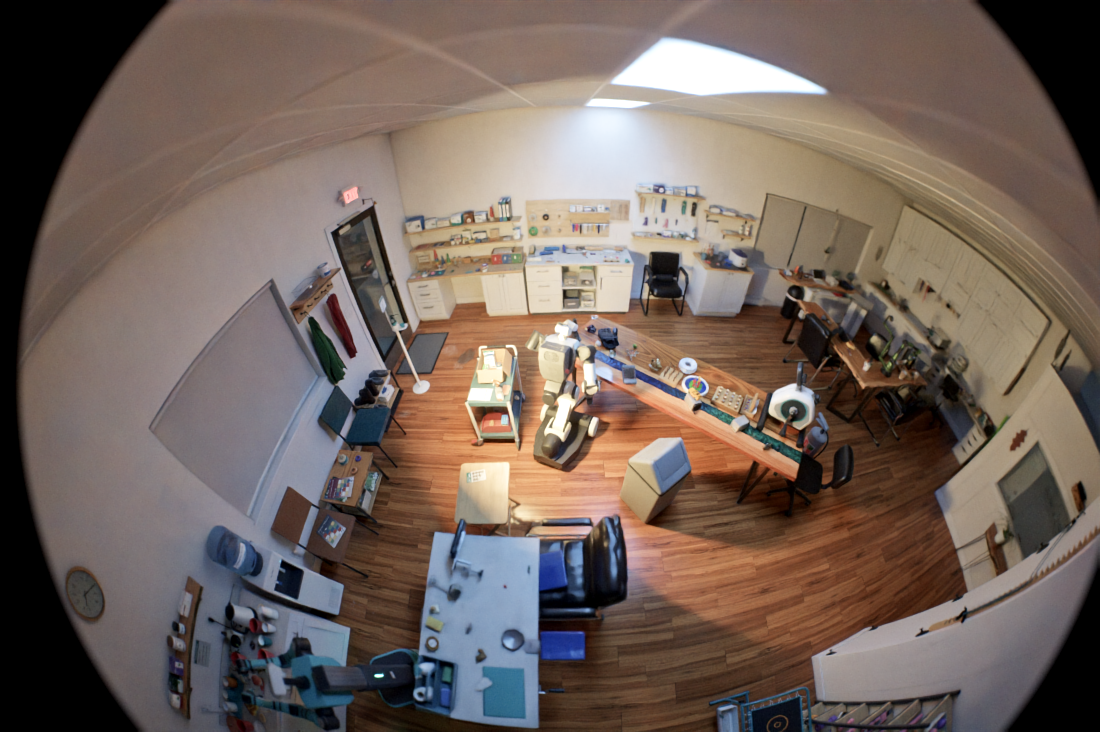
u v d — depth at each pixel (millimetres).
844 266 4584
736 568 2241
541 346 2327
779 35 281
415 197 3822
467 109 2438
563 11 360
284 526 1674
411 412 3506
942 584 1427
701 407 2561
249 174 1213
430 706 1008
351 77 495
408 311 4420
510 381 2930
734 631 1849
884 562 1924
